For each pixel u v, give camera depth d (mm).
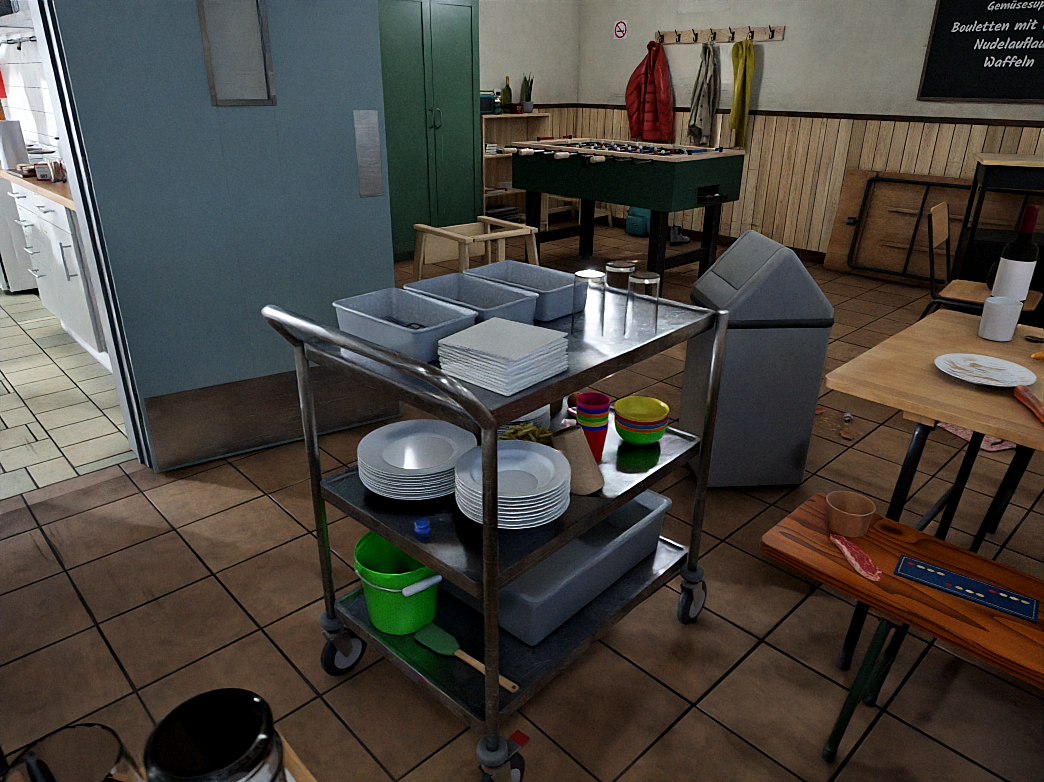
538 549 1301
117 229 2271
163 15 2149
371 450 1508
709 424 1664
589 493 1481
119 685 1698
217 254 2451
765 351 2334
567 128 7080
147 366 2452
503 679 1423
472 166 5839
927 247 5038
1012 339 1789
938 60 4773
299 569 2104
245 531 2276
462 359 1208
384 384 1230
